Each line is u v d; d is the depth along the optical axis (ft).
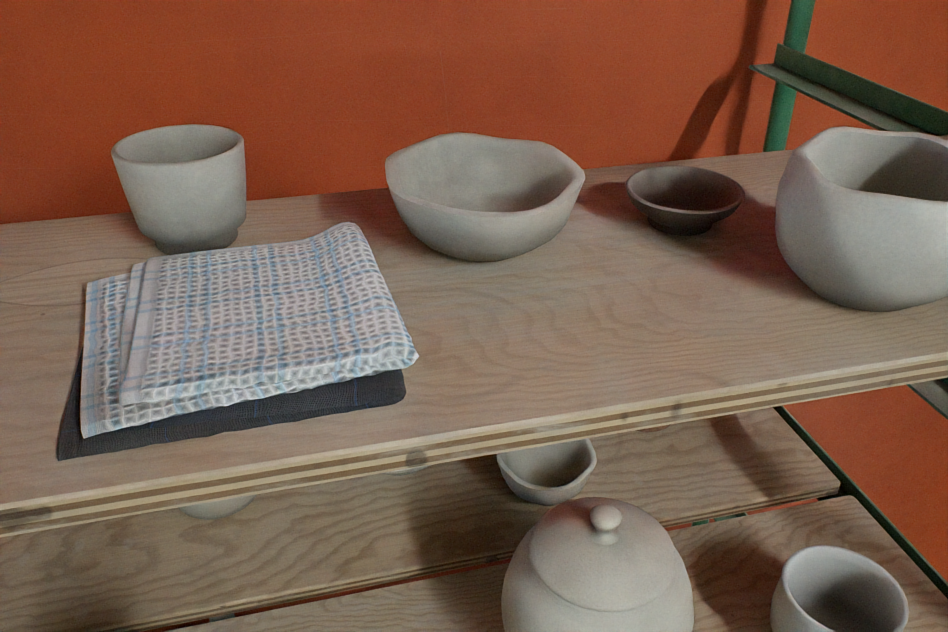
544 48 2.952
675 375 1.208
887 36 3.277
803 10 2.851
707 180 1.705
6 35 2.511
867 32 3.246
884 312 1.365
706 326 1.326
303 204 1.752
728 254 1.549
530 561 2.093
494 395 1.166
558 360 1.242
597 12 2.933
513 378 1.202
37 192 2.769
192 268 1.408
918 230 1.202
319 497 2.827
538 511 2.770
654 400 1.158
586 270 1.493
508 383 1.191
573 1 2.892
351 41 2.773
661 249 1.567
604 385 1.187
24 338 1.295
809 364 1.233
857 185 1.498
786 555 2.603
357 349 1.180
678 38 3.061
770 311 1.367
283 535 2.676
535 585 2.034
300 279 1.374
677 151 3.306
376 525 2.714
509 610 2.101
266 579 2.519
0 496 0.990
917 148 1.418
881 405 4.423
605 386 1.185
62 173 2.758
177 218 1.464
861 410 4.403
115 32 2.581
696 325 1.329
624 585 1.945
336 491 2.852
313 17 2.704
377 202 1.762
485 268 1.500
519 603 2.056
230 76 2.734
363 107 2.898
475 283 1.451
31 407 1.141
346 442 1.077
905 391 4.413
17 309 1.372
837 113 3.404
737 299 1.402
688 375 1.208
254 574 2.536
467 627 2.369
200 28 2.636
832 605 2.387
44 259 1.530
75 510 1.004
